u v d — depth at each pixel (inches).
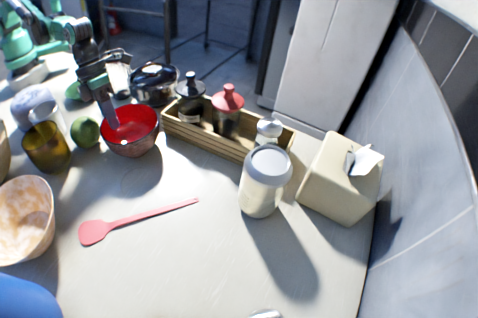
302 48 35.73
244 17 124.10
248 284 12.38
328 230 15.01
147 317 10.51
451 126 9.95
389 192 15.61
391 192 15.27
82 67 12.58
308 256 13.77
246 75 80.21
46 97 16.21
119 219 13.43
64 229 12.52
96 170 15.56
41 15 11.57
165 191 15.35
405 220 11.89
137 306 10.76
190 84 15.83
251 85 76.44
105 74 13.26
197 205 15.04
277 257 13.54
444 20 12.99
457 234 7.19
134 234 13.23
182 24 107.85
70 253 11.72
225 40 98.32
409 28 22.09
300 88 41.36
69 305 9.92
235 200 15.62
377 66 35.09
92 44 12.43
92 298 10.49
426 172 11.47
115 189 14.88
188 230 13.92
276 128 15.42
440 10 13.69
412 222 11.06
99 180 15.11
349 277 13.11
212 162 17.32
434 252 8.20
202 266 12.69
